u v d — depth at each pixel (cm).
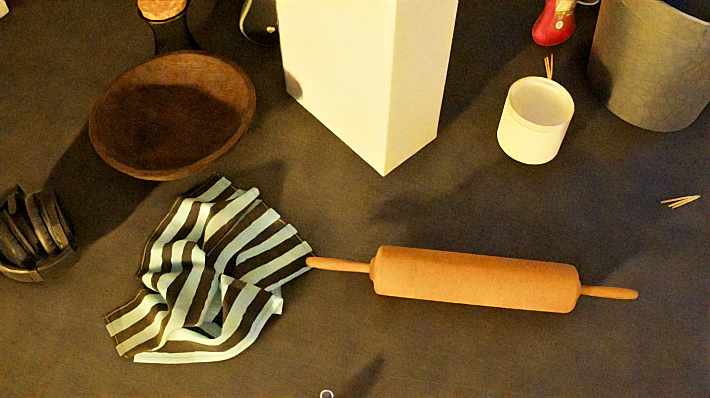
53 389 71.5
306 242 83.7
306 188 89.0
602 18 91.4
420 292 75.4
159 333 74.5
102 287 79.7
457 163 91.8
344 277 81.0
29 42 108.1
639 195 88.9
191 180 89.7
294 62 91.5
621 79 91.8
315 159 92.0
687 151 94.0
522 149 89.1
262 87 100.4
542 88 89.7
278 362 74.4
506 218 86.4
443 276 74.5
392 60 71.7
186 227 84.9
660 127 95.1
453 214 86.7
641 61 86.0
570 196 88.6
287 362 74.4
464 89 100.5
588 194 88.9
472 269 74.7
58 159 91.9
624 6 82.5
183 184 89.3
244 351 75.1
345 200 87.9
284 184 89.4
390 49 70.4
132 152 89.3
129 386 72.1
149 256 81.9
